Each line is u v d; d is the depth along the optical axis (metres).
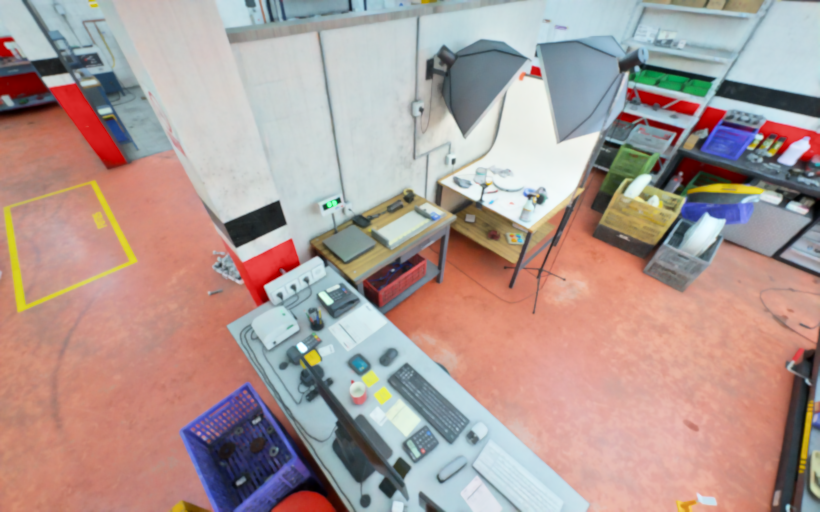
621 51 2.011
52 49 3.999
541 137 3.304
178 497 2.069
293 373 1.752
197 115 1.403
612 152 4.628
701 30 3.693
